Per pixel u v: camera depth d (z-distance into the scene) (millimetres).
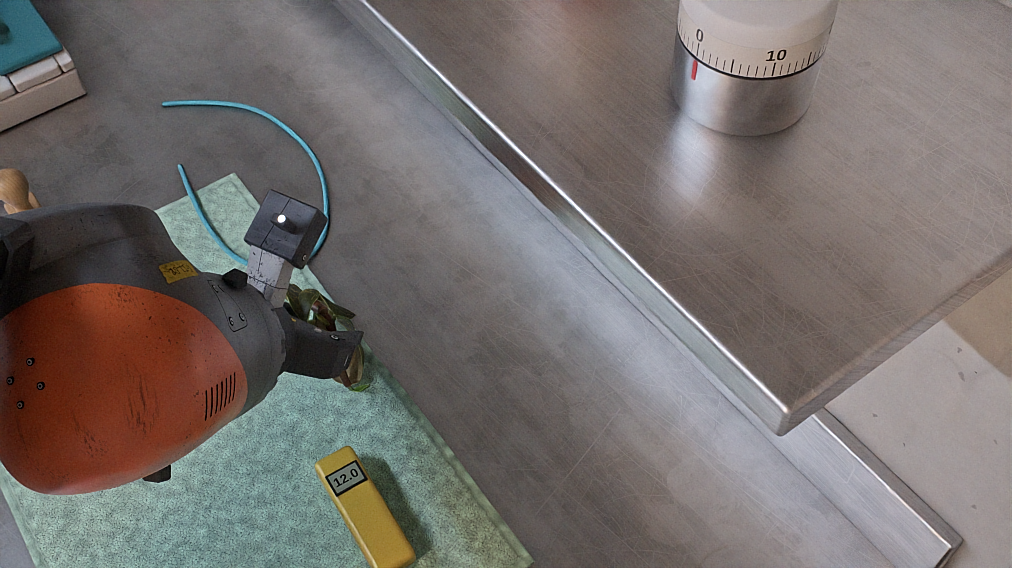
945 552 745
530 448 882
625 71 479
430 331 955
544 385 918
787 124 449
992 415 654
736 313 398
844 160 443
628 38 492
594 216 428
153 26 1219
